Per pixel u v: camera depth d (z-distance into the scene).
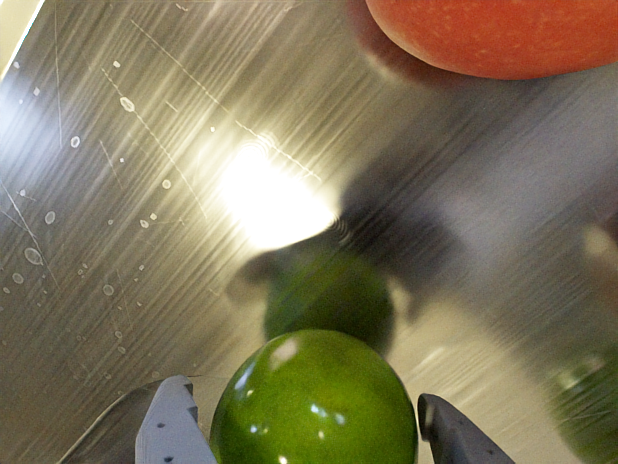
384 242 0.127
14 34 0.121
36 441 0.173
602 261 0.120
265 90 0.118
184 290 0.141
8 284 0.150
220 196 0.129
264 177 0.126
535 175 0.115
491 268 0.125
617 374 0.130
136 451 0.082
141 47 0.119
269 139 0.122
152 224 0.135
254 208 0.129
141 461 0.078
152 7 0.115
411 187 0.121
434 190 0.120
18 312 0.154
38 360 0.160
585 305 0.125
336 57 0.113
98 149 0.130
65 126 0.129
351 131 0.118
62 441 0.171
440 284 0.129
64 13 0.118
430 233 0.124
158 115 0.124
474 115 0.113
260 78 0.117
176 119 0.124
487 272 0.126
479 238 0.123
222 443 0.095
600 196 0.115
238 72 0.117
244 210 0.130
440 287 0.129
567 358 0.131
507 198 0.118
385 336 0.137
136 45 0.119
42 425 0.170
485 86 0.110
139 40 0.118
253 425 0.091
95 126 0.128
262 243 0.132
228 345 0.146
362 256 0.129
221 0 0.112
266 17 0.112
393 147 0.118
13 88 0.127
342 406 0.091
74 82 0.124
